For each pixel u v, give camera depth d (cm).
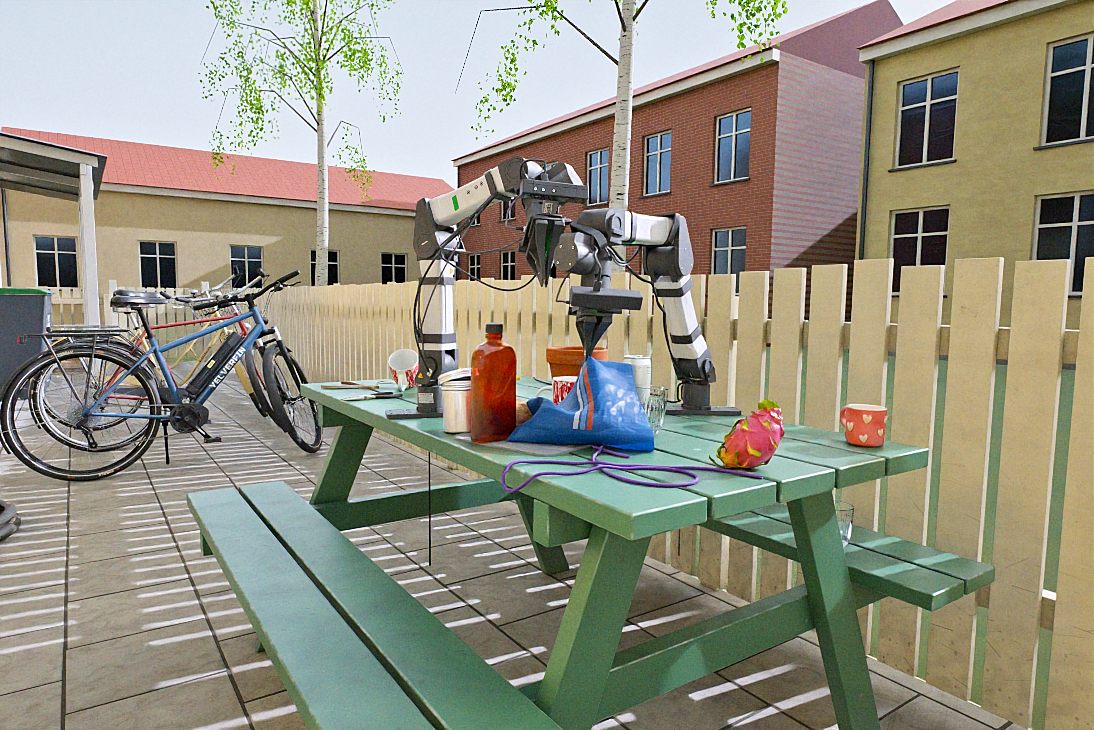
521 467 106.6
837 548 135.6
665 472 104.5
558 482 98.1
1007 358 152.6
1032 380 147.0
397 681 101.8
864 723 147.4
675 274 144.2
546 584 237.5
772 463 111.2
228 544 152.5
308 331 602.4
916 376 167.3
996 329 153.0
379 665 102.9
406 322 423.3
